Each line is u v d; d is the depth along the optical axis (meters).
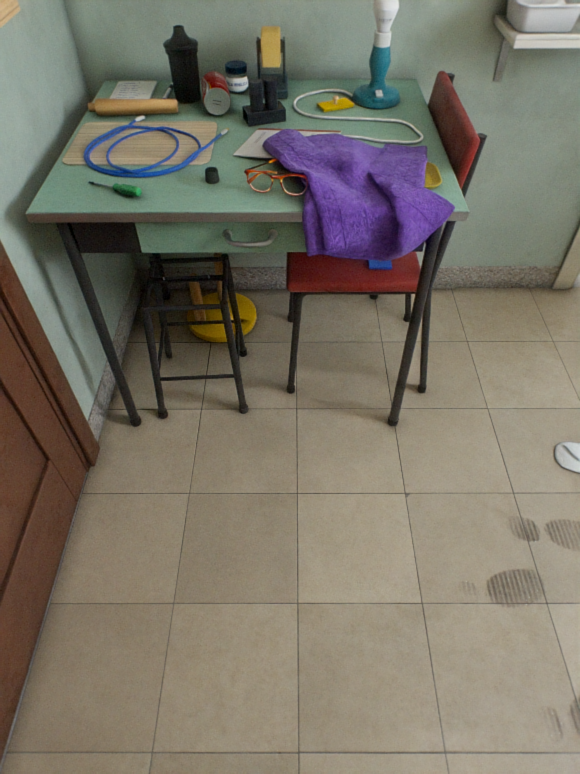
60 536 1.367
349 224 1.067
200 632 1.260
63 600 1.310
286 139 1.184
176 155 1.220
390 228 1.091
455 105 1.225
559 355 1.847
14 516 1.152
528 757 1.098
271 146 1.186
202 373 1.800
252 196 1.107
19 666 1.163
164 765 1.092
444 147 1.263
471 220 1.871
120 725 1.138
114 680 1.195
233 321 1.726
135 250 1.182
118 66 1.507
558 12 1.274
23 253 1.183
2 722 1.095
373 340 1.900
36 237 1.243
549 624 1.268
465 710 1.153
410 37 1.453
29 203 1.210
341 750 1.108
